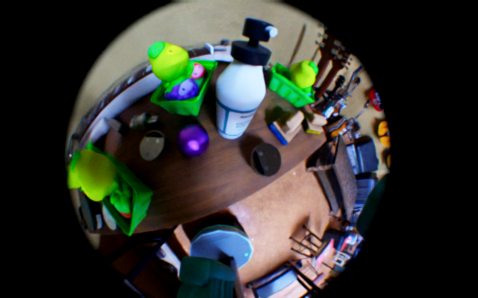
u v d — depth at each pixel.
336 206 0.795
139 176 0.117
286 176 0.964
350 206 0.527
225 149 0.141
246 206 0.860
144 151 0.104
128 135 0.127
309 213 0.899
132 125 0.107
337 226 0.881
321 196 0.968
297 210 0.895
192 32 0.117
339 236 0.495
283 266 0.647
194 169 0.131
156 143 0.109
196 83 0.118
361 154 0.620
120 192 0.065
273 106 0.171
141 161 0.123
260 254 0.743
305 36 0.122
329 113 0.832
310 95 0.140
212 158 0.137
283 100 0.180
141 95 0.133
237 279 0.290
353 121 0.555
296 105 0.175
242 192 0.132
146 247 0.392
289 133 0.140
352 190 0.578
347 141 0.877
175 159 0.131
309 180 0.991
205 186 0.128
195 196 0.124
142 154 0.102
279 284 0.447
